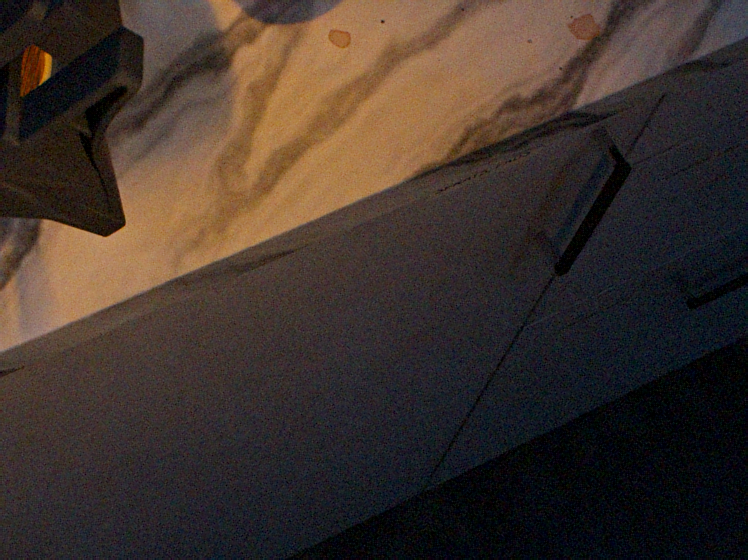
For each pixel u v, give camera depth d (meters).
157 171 0.881
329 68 0.917
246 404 1.174
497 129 0.921
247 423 1.213
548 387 1.573
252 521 1.464
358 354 1.201
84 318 0.851
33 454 1.052
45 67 0.796
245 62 0.910
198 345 1.028
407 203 0.931
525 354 1.428
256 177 0.889
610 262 1.313
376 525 1.818
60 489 1.136
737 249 1.473
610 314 1.452
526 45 0.941
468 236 1.098
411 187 0.913
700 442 1.909
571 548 1.844
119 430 1.092
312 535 1.624
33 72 0.828
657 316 1.542
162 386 1.060
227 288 0.971
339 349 1.170
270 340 1.084
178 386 1.074
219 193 0.883
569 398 1.657
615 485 1.876
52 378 0.959
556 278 1.279
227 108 0.900
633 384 1.747
